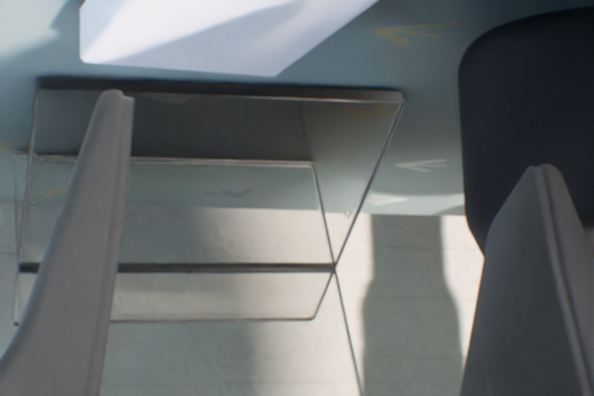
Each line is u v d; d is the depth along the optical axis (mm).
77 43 216
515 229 132
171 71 234
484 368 134
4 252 392
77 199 111
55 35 211
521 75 181
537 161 178
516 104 181
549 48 179
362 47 224
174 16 176
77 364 101
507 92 182
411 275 437
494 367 132
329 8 175
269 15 177
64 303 104
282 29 183
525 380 125
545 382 121
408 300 435
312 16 178
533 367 124
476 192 187
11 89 243
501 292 133
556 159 176
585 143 175
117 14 176
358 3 173
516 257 130
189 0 170
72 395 100
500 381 130
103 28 183
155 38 185
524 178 131
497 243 136
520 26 182
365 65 235
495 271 135
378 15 207
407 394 429
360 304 429
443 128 286
